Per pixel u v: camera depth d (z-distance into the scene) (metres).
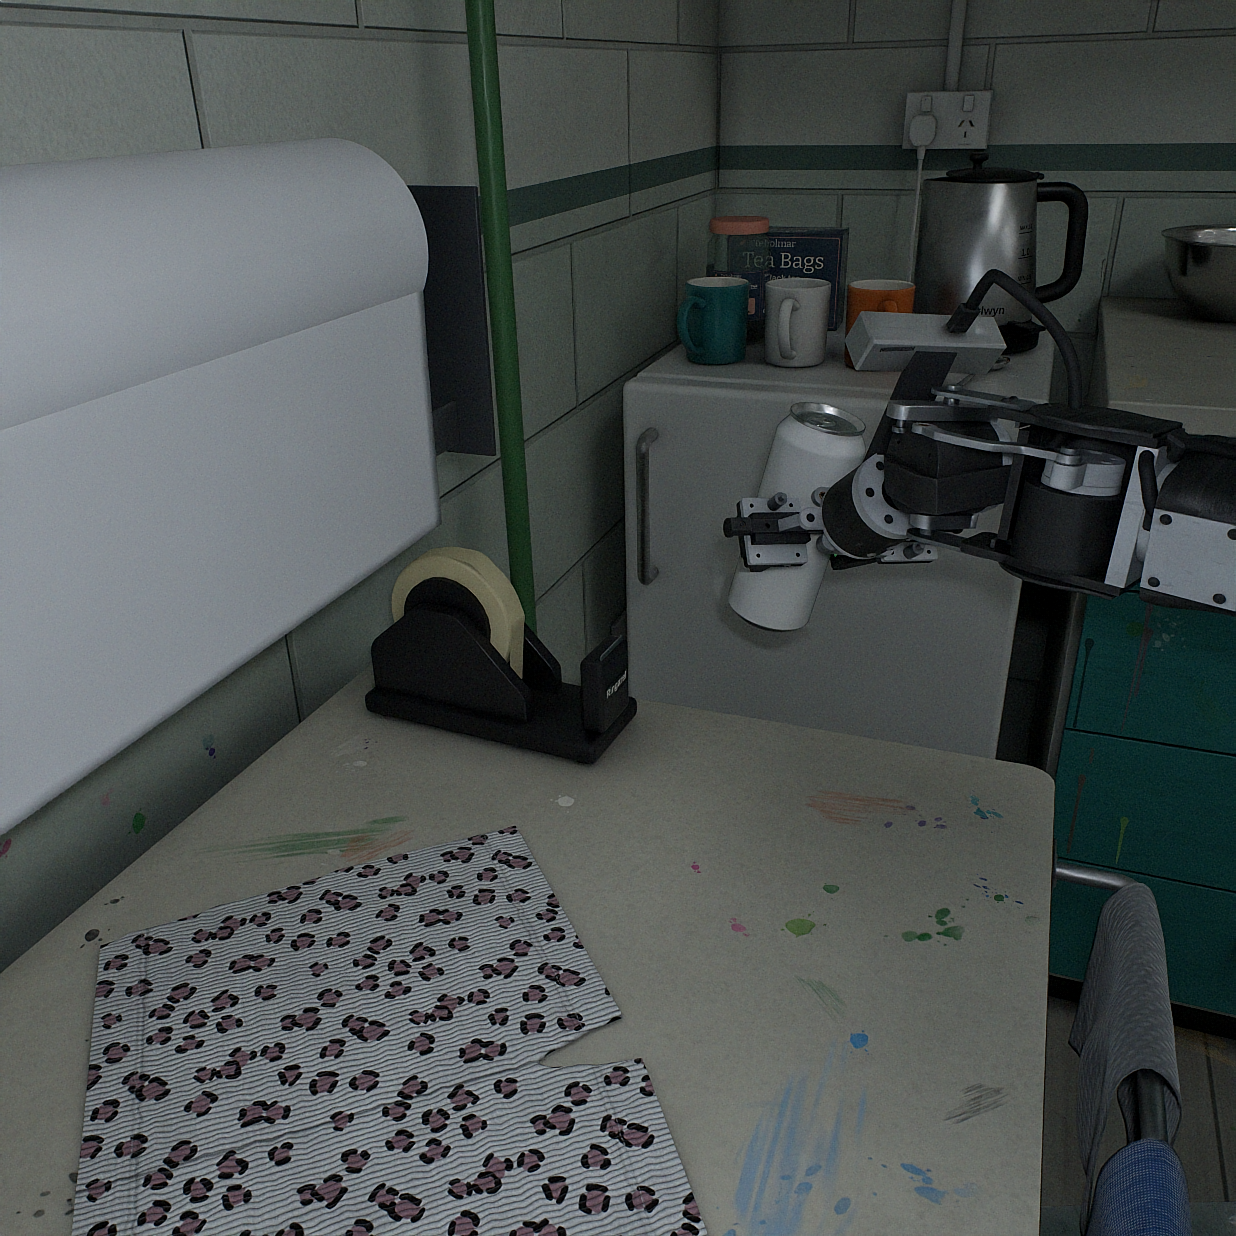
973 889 0.674
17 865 0.659
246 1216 0.484
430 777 0.793
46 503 0.427
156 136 0.683
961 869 0.691
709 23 1.646
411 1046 0.568
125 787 0.733
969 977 0.608
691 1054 0.564
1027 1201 0.488
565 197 1.254
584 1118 0.527
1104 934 0.689
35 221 0.418
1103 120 1.566
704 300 1.358
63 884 0.695
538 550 1.317
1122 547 0.570
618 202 1.405
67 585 0.443
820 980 0.608
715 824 0.737
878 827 0.730
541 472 1.294
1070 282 1.429
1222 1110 1.383
